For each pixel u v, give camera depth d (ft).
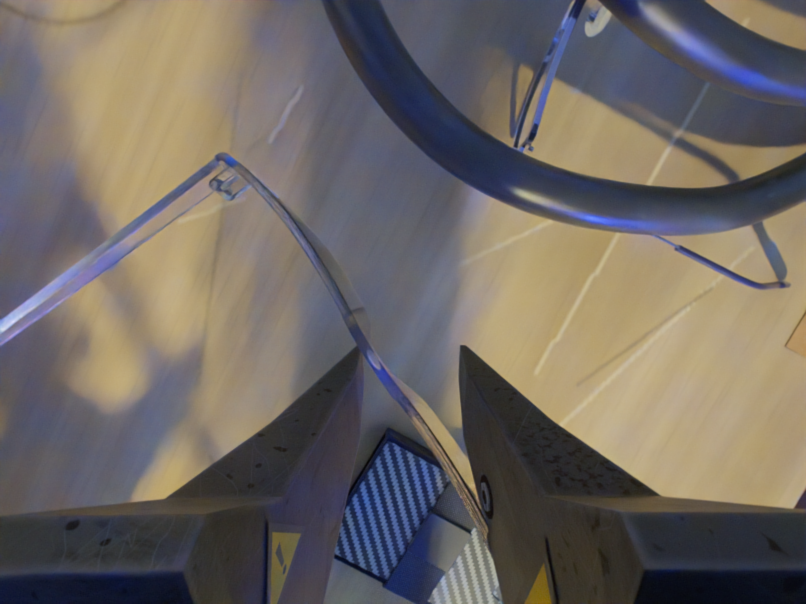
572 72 0.667
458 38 0.656
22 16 0.636
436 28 0.654
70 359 0.694
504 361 0.716
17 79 0.645
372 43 0.481
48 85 0.647
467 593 0.724
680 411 0.735
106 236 0.674
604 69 0.667
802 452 0.749
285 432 0.285
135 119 0.656
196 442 0.716
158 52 0.646
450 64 0.660
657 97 0.675
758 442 0.745
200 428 0.714
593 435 0.735
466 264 0.696
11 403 0.700
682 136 0.682
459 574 0.719
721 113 0.680
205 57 0.649
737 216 0.566
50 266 0.677
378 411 0.719
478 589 0.724
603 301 0.709
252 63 0.652
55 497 0.720
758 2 0.663
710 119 0.681
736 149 0.687
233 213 0.676
